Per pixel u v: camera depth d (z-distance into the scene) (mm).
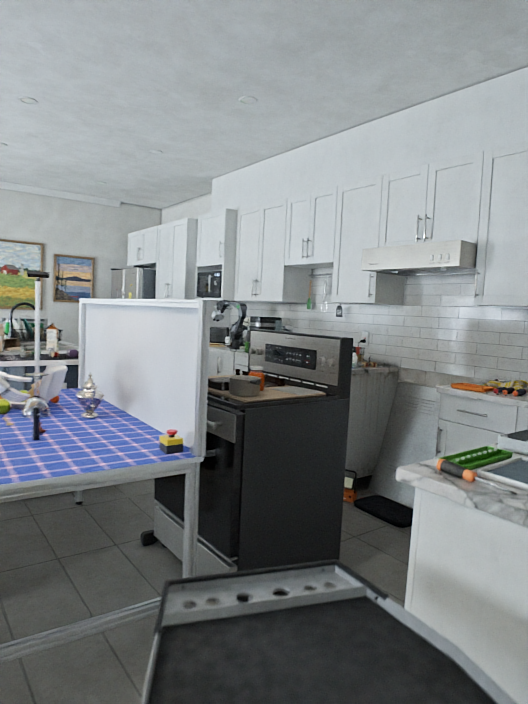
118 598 2133
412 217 3267
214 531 2114
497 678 1033
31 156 4765
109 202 6636
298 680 747
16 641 1504
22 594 2115
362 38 2473
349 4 2198
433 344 3516
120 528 2821
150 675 724
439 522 1151
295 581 1031
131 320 2385
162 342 2083
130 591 2193
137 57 2771
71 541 2629
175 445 1805
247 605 912
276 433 2103
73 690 1592
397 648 831
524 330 2990
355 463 3580
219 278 4977
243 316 4513
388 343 3844
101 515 2982
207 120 3687
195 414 1777
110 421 2250
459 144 2989
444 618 1140
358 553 2657
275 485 2129
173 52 2702
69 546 2573
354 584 1023
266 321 4208
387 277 3590
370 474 3696
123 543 2642
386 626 891
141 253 6254
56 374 2419
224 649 811
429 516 1173
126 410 2458
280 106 3372
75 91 3252
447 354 3426
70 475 1518
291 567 1041
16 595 2105
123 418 2324
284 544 2196
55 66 2905
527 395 2579
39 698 1547
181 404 1939
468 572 1091
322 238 3971
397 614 918
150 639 1875
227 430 2014
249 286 4809
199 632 852
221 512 2064
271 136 3968
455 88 2956
